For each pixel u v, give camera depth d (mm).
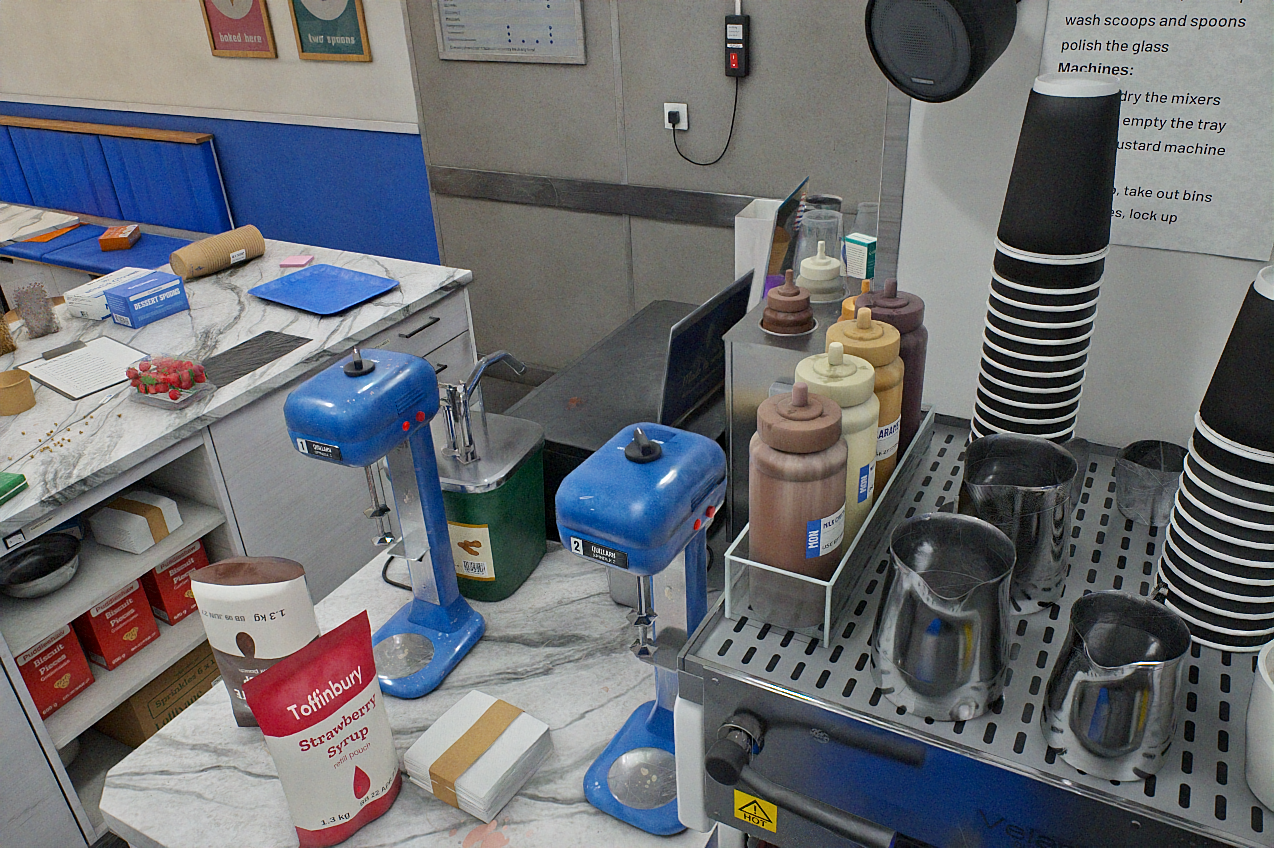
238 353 2350
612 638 1391
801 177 3190
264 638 1139
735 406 1455
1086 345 828
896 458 890
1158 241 890
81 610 1951
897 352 790
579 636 1399
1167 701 582
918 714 658
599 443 1555
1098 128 738
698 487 949
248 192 4520
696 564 1064
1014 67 885
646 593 1407
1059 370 824
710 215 3400
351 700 1063
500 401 4061
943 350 1038
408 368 1180
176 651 2184
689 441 984
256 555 2316
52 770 1964
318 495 2458
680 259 3552
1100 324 948
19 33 4814
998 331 833
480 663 1360
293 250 3035
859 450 740
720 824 890
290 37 3981
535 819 1126
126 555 2095
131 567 2055
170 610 2248
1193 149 844
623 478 929
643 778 1142
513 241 3890
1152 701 578
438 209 4006
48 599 1973
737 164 3279
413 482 1283
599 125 3468
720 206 3366
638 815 1100
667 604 1101
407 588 1509
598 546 925
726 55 3095
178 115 4518
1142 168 869
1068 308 795
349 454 1119
